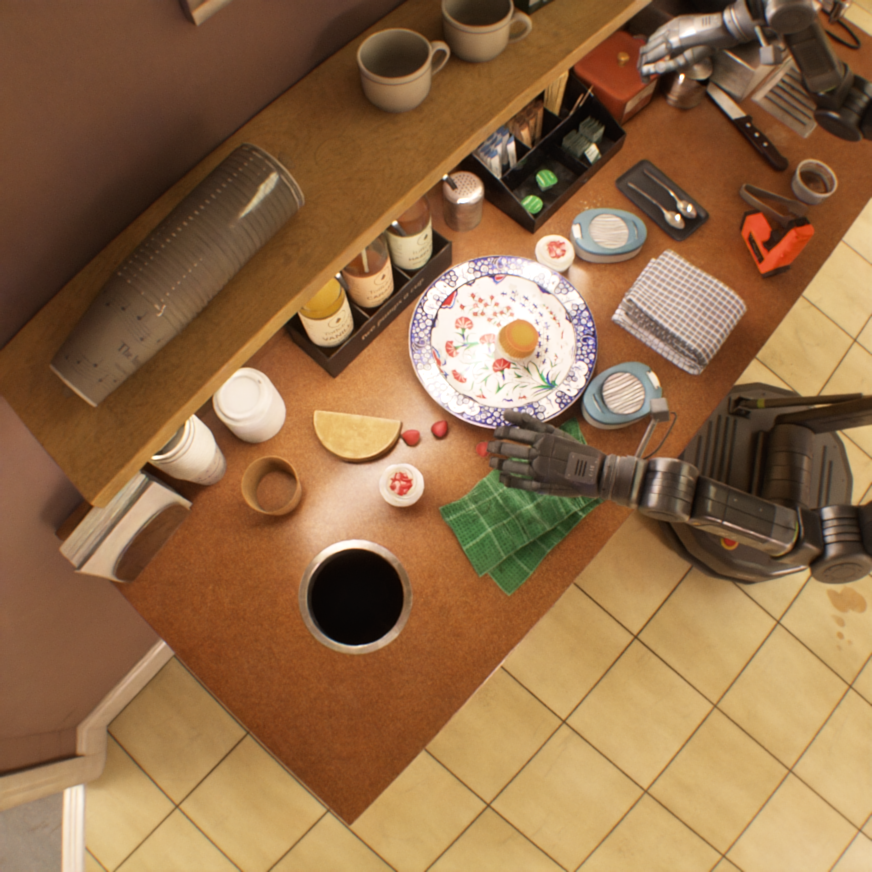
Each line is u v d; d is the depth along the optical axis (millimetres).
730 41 936
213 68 692
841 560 932
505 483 958
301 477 1146
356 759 1026
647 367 1154
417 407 1177
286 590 1097
